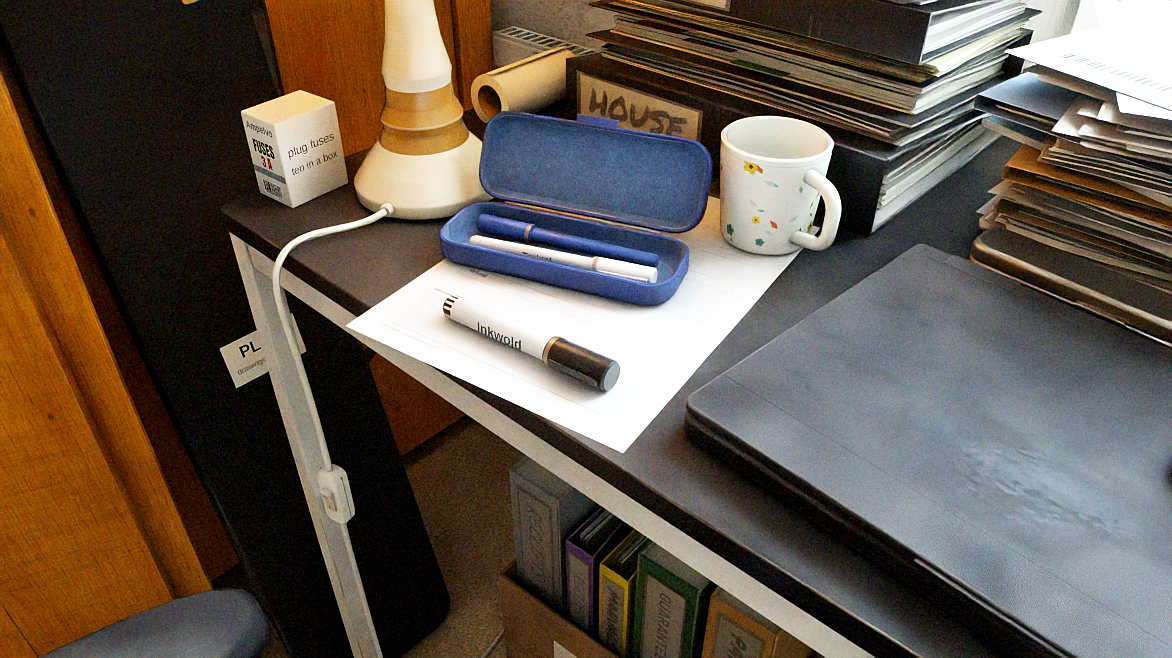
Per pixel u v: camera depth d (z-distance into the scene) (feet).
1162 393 1.483
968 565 1.187
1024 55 1.831
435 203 2.123
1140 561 1.186
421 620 3.863
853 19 1.940
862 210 2.069
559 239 1.989
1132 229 1.808
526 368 1.676
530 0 3.927
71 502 2.555
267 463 3.160
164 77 2.639
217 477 3.027
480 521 4.503
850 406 1.462
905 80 1.975
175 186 2.731
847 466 1.347
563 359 1.616
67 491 2.529
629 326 1.785
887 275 1.799
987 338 1.618
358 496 3.485
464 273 1.955
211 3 2.696
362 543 3.544
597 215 2.017
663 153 1.972
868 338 1.620
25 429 2.363
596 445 1.502
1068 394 1.484
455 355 1.710
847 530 1.291
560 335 1.763
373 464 3.509
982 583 1.161
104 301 3.041
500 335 1.704
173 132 2.693
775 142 2.058
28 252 2.175
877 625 1.201
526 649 3.609
